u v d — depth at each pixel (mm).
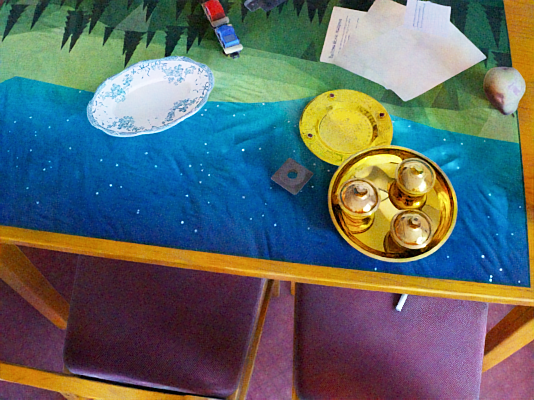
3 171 1009
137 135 1035
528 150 1008
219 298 1191
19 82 1100
